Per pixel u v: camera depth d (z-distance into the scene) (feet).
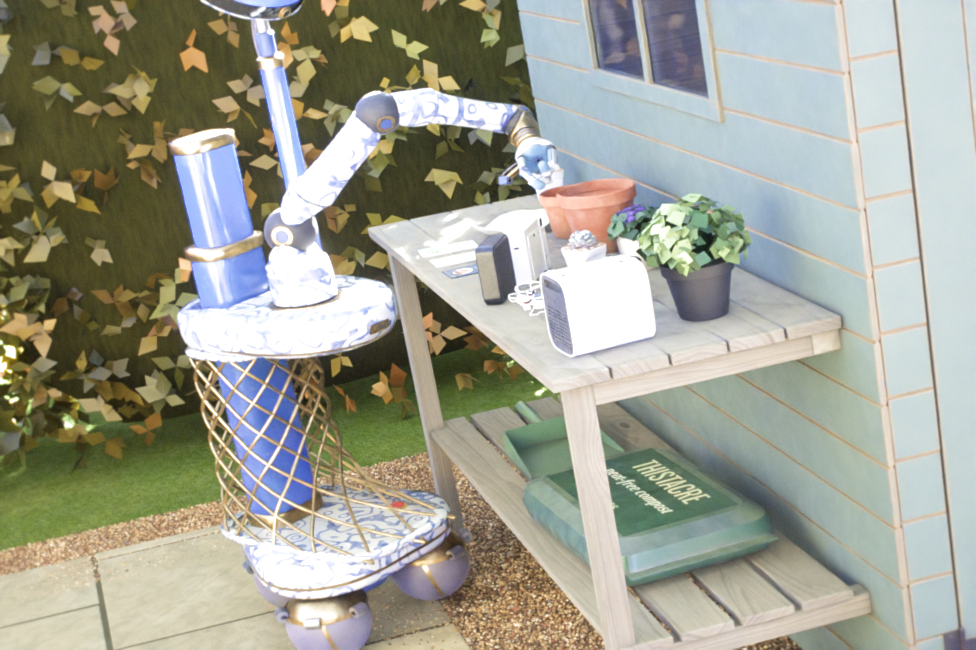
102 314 17.408
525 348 10.197
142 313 17.120
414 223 13.983
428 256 12.770
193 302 13.066
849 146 9.286
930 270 9.586
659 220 10.067
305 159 16.928
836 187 9.567
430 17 17.362
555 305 9.896
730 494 11.297
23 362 18.169
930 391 9.784
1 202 16.474
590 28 12.956
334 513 13.431
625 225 11.353
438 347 17.882
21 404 17.181
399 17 17.279
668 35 15.012
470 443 13.952
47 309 17.375
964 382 9.825
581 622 12.833
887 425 9.767
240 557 15.022
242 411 13.048
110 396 17.274
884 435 9.783
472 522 15.022
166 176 17.098
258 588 13.657
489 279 11.126
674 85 15.142
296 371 18.096
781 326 9.892
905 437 9.818
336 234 17.658
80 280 17.242
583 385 9.585
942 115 9.364
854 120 9.242
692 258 9.919
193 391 17.418
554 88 14.227
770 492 11.757
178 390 17.895
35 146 16.818
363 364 18.310
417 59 17.425
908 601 10.104
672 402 13.305
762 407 11.494
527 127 12.309
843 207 9.559
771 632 10.421
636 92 12.240
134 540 15.799
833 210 9.688
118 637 13.808
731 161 10.941
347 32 16.622
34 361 18.062
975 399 9.872
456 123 12.216
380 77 17.362
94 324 17.392
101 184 16.841
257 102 16.868
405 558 12.802
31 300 16.888
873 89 9.225
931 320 9.668
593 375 9.585
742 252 11.148
